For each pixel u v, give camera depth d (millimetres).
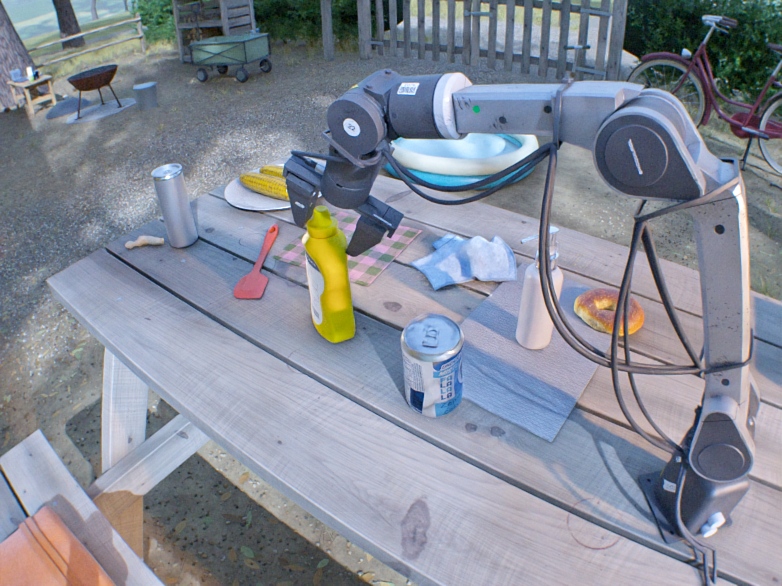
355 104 430
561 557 446
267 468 546
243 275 863
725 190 303
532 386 632
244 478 1354
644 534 456
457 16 10254
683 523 436
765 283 2048
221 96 4945
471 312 766
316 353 700
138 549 1034
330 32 5966
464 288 830
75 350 1789
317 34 7046
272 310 781
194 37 6676
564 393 620
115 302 807
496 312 757
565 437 569
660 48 4544
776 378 615
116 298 816
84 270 895
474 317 749
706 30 3945
